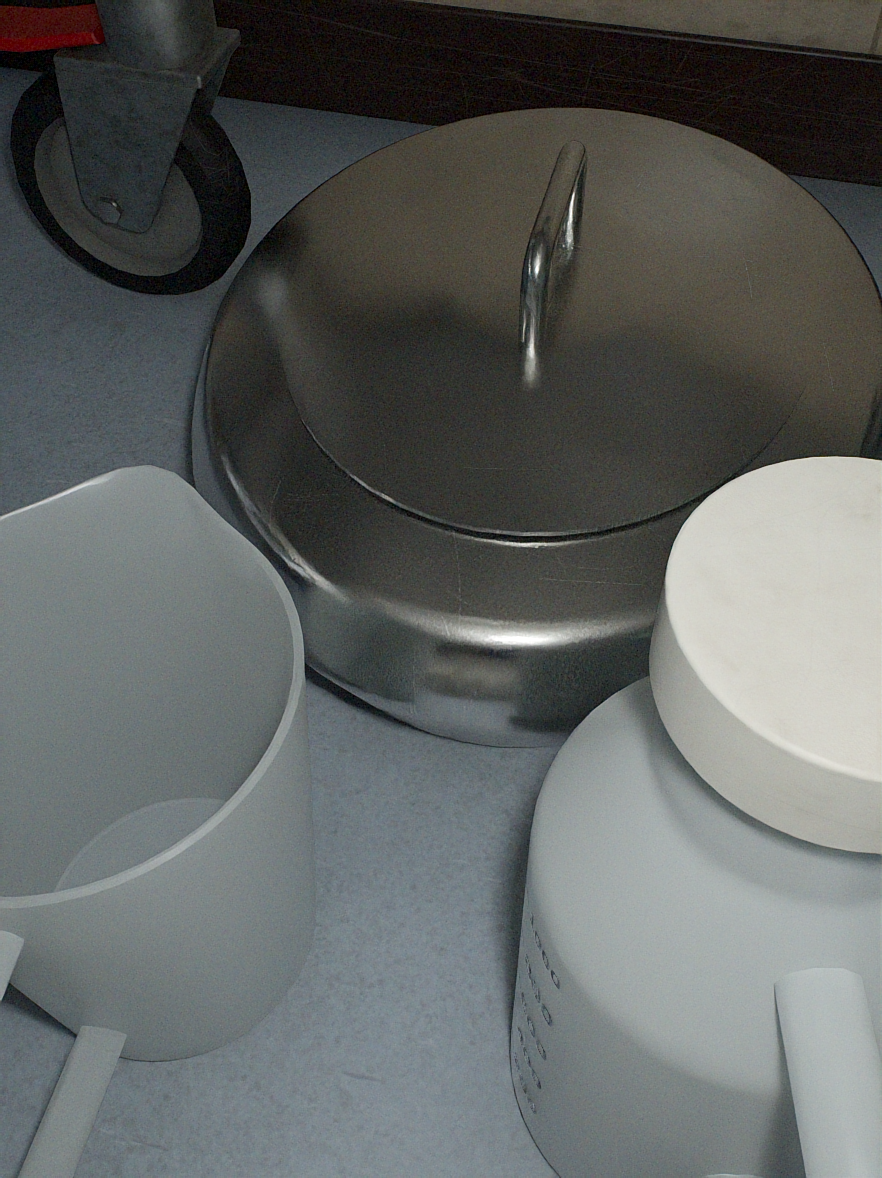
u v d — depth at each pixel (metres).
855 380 0.423
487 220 0.465
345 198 0.502
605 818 0.225
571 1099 0.281
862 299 0.455
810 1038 0.193
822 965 0.203
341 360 0.420
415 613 0.361
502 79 0.686
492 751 0.435
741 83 0.647
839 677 0.168
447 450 0.389
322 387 0.413
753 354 0.418
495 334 0.418
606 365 0.408
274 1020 0.373
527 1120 0.342
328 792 0.425
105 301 0.616
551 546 0.371
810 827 0.172
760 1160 0.255
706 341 0.419
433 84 0.701
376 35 0.688
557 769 0.252
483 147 0.513
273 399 0.420
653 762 0.213
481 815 0.418
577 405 0.398
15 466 0.537
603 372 0.406
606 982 0.224
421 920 0.393
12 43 0.513
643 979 0.218
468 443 0.390
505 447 0.388
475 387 0.404
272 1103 0.356
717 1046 0.214
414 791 0.425
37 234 0.657
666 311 0.427
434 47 0.683
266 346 0.439
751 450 0.390
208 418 0.423
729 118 0.664
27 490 0.527
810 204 0.498
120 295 0.619
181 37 0.488
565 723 0.372
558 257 0.446
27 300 0.618
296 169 0.695
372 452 0.392
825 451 0.400
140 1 0.472
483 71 0.686
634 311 0.425
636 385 0.404
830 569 0.181
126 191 0.551
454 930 0.391
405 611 0.362
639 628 0.358
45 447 0.545
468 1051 0.365
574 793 0.238
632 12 0.642
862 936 0.201
